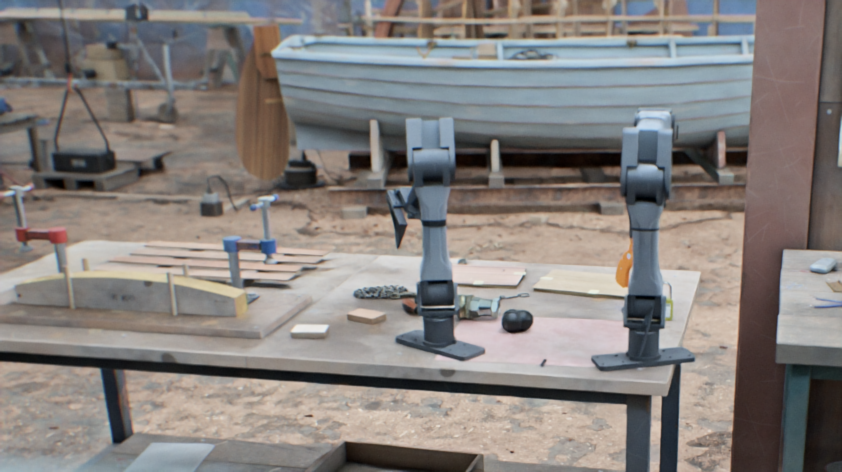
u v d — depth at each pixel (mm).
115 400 3235
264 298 2594
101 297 2501
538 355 2303
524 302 2642
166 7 13073
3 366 4495
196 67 13274
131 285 2478
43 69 13592
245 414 4060
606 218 6899
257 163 7294
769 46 2717
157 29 13186
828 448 3098
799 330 2276
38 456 3718
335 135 7285
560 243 6394
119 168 7863
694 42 7941
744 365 3019
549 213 7022
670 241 6456
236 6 12937
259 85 7125
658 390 2178
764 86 2753
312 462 3131
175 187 7753
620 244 6383
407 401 4186
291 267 2818
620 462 3709
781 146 2797
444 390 2297
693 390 4310
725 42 7930
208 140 9570
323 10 12792
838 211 2863
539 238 6498
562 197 6988
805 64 2719
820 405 3057
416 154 2170
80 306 2518
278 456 3166
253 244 2504
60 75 13584
